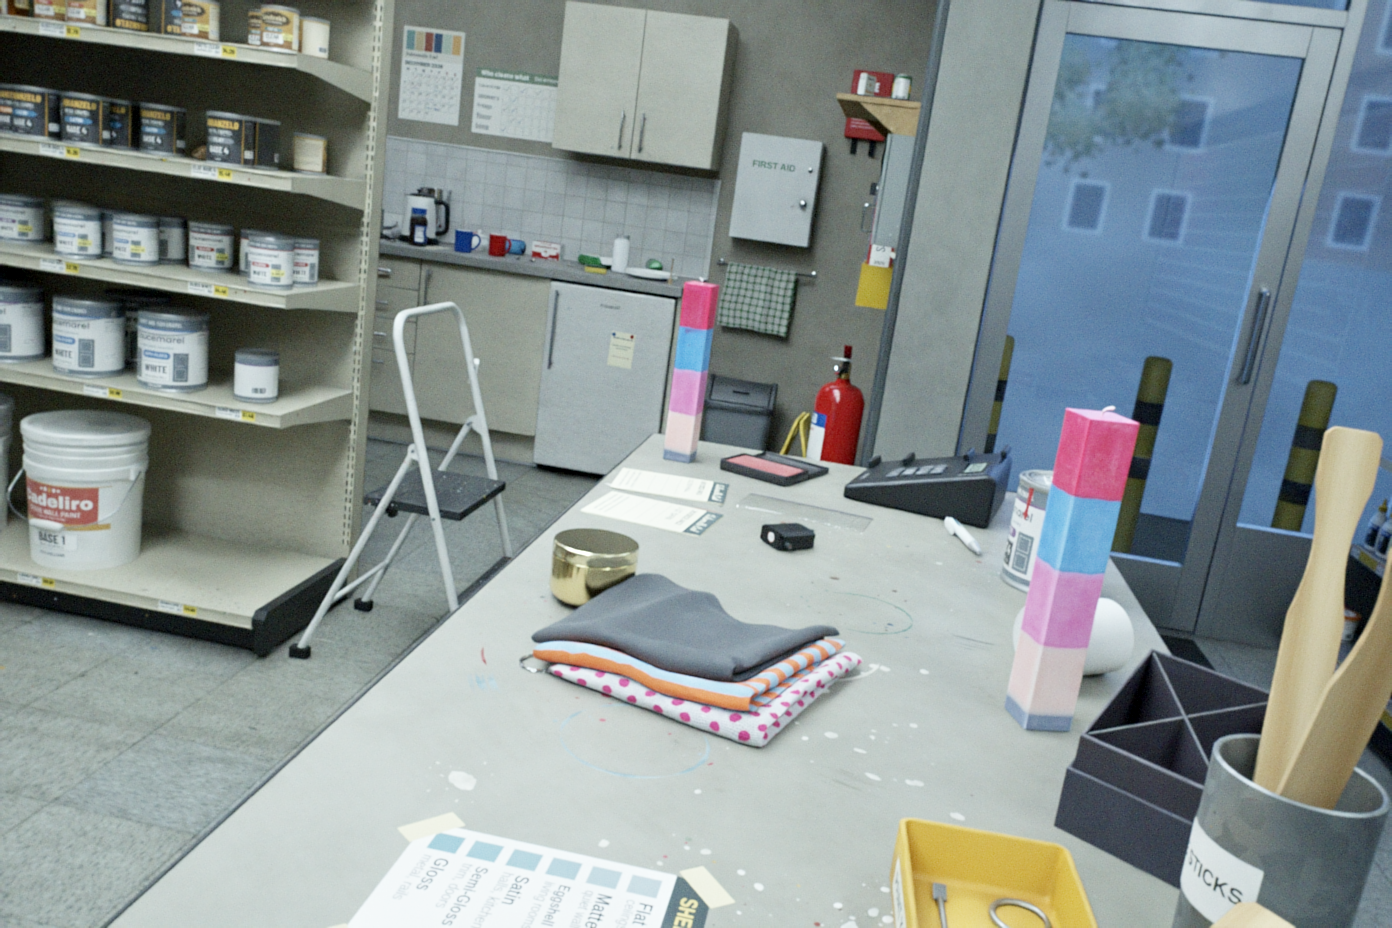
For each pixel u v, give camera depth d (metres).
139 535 3.144
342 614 3.253
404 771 0.729
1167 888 0.713
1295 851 0.565
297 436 3.295
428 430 5.201
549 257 5.303
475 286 4.956
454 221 5.502
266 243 2.764
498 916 0.600
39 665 2.726
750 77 5.146
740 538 1.320
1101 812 0.745
